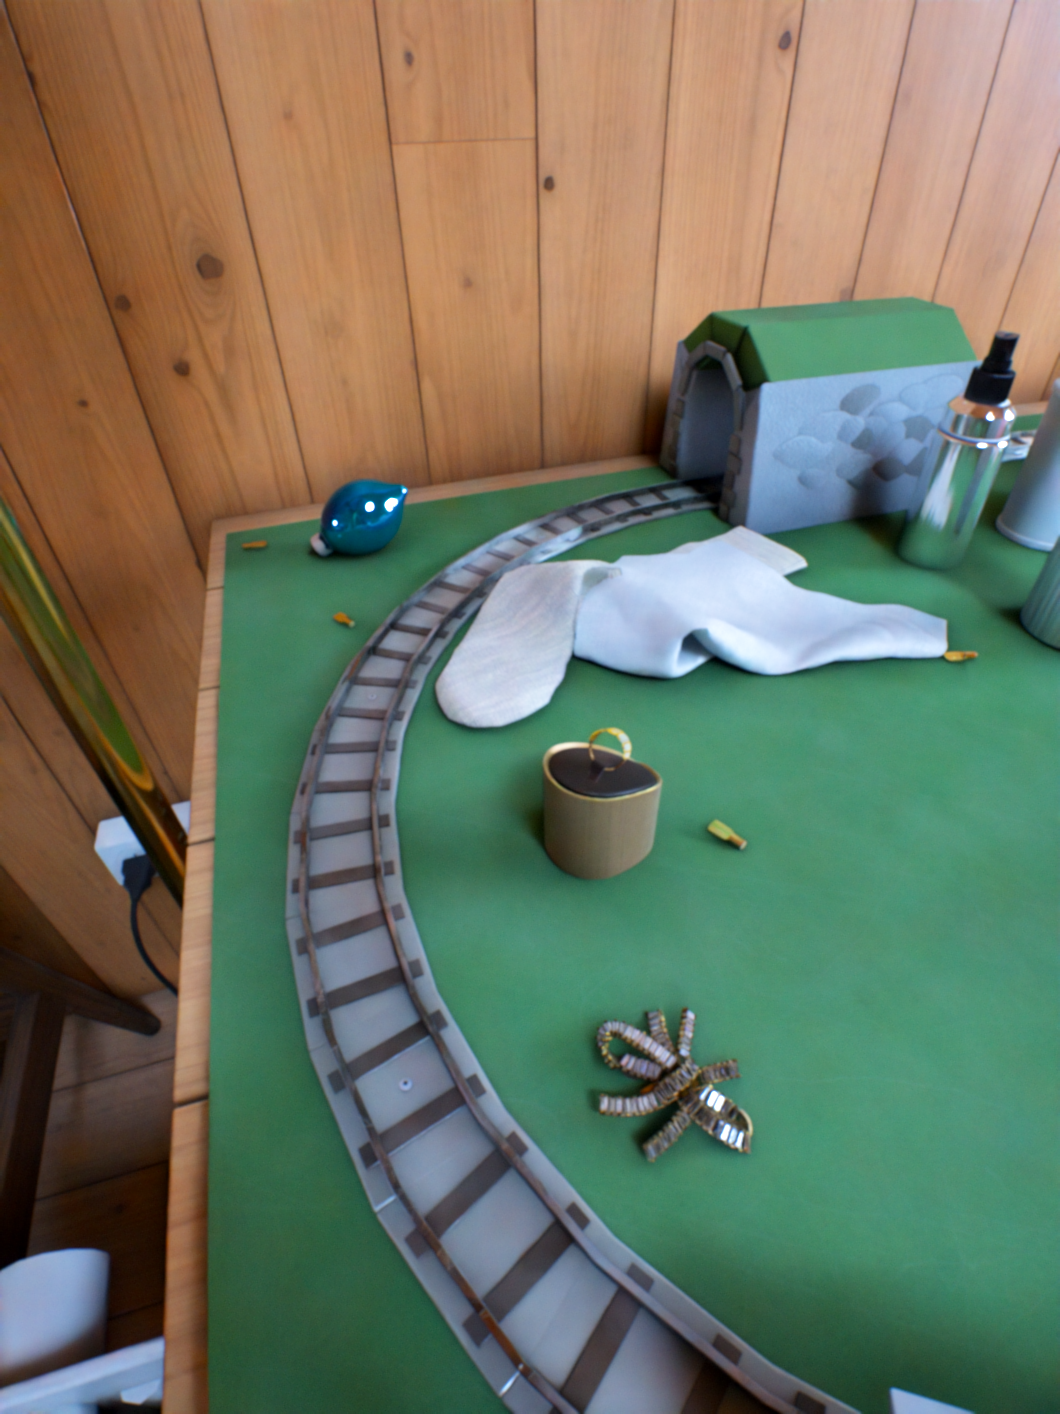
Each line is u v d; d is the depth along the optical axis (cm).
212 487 62.4
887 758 38.6
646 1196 23.2
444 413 64.8
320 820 35.5
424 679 44.4
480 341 61.8
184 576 66.6
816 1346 20.0
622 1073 26.3
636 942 30.5
